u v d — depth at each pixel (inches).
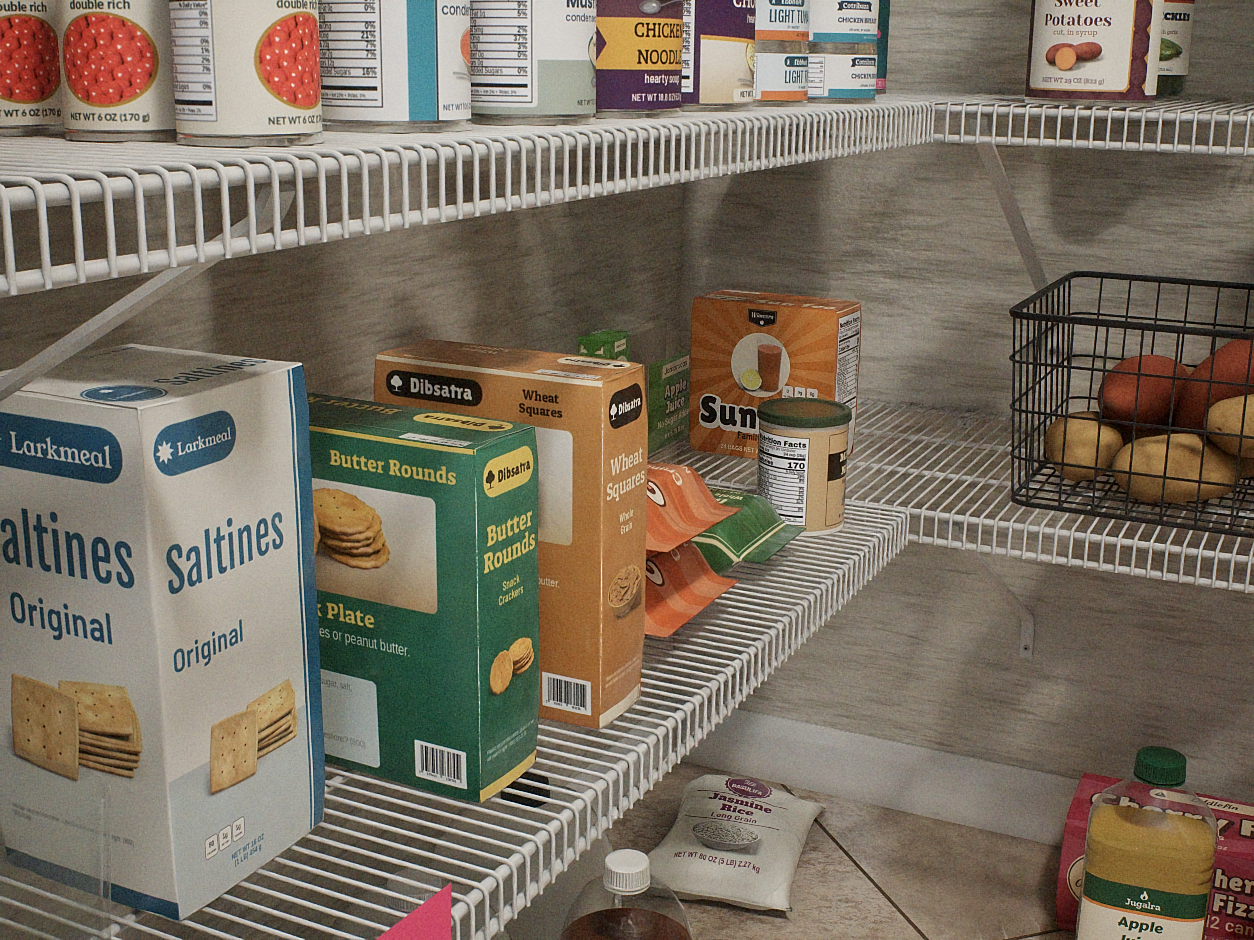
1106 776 64.87
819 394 55.51
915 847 68.57
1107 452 52.76
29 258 36.63
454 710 30.47
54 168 18.35
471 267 54.64
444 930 26.53
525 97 28.87
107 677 25.67
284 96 22.01
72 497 25.01
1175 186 60.45
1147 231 61.33
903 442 68.10
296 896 49.94
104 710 25.89
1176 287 61.33
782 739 73.88
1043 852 68.20
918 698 70.67
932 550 68.67
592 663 33.85
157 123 23.12
